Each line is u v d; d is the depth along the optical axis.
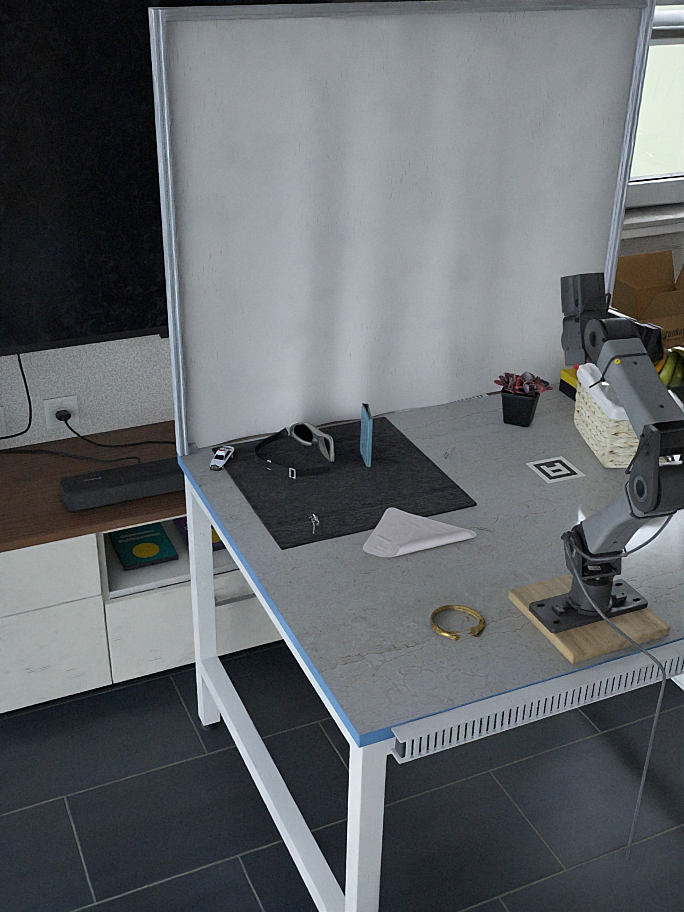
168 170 1.947
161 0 2.296
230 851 2.243
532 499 2.097
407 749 1.521
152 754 2.485
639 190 3.258
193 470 2.171
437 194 2.225
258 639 2.737
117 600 2.510
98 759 2.468
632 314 2.975
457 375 2.455
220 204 2.041
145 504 2.461
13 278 2.429
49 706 2.621
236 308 2.156
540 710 1.606
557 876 2.204
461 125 2.173
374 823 1.627
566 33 2.183
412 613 1.763
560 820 2.336
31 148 2.320
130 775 2.426
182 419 2.189
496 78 2.160
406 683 1.610
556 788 2.418
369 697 1.580
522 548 1.942
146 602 2.539
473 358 2.456
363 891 1.692
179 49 1.881
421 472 2.175
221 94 1.947
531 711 1.603
